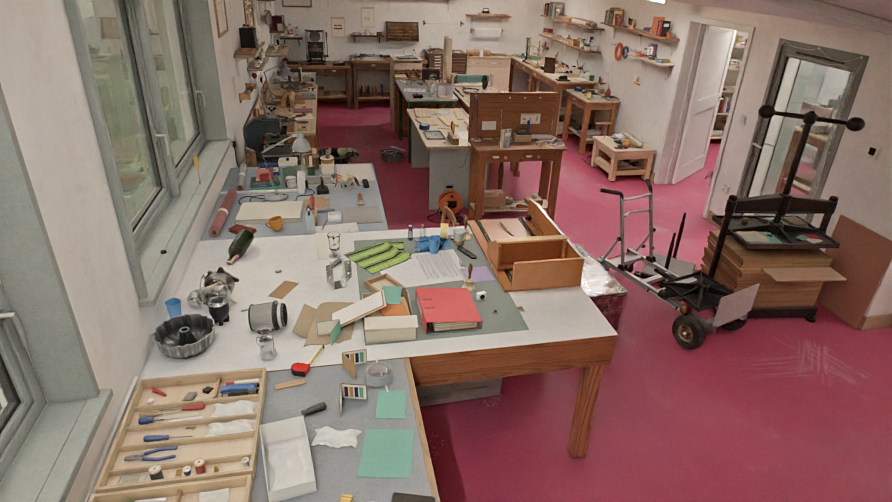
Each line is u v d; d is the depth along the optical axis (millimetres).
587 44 8631
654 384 3763
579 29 9224
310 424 2152
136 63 2951
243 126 5506
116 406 2081
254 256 3310
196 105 4195
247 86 5770
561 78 8599
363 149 8003
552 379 3765
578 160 8012
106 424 1982
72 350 1752
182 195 3404
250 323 2590
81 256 1878
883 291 4319
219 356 2484
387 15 9984
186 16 3962
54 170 1726
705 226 6149
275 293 2959
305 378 2385
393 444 2082
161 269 2614
